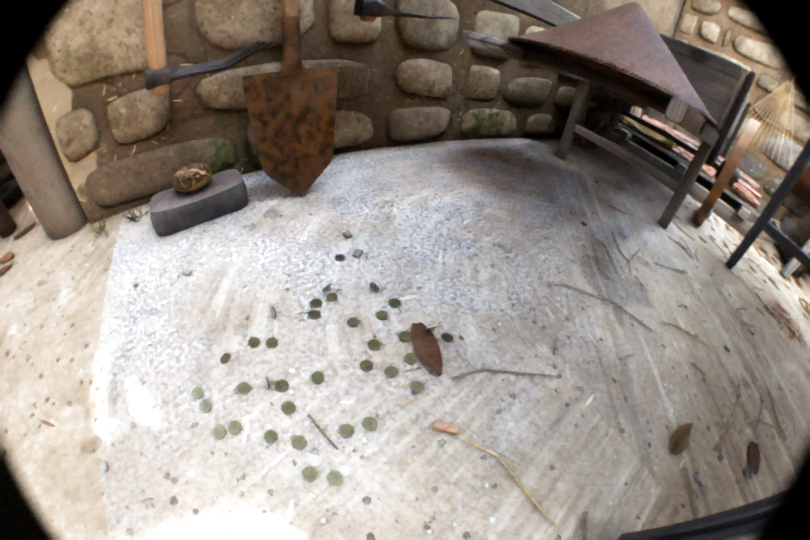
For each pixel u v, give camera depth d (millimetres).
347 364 377
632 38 390
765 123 920
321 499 257
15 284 346
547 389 377
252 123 491
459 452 311
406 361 388
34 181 352
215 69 371
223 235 523
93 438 232
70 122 349
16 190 539
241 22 445
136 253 461
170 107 482
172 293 412
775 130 883
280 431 303
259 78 455
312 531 232
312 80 513
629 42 389
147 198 575
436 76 778
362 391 353
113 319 355
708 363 423
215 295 423
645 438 322
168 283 424
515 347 423
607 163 1200
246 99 460
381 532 241
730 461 280
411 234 581
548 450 315
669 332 474
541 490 279
